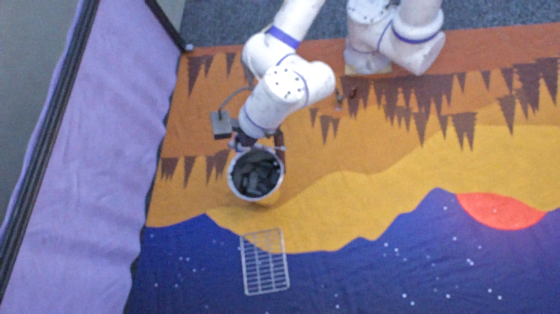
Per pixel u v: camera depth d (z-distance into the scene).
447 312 1.206
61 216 1.122
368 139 1.475
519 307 1.174
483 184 1.329
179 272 1.424
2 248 0.915
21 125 1.628
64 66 1.104
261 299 1.330
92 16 1.188
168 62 1.734
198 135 1.636
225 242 1.433
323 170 1.464
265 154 1.375
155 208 1.544
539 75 1.438
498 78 1.465
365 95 1.550
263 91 0.826
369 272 1.294
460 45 1.550
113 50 1.352
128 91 1.447
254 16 2.953
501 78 1.463
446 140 1.414
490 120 1.410
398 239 1.315
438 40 1.258
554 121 1.364
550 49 1.468
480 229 1.277
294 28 0.939
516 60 1.478
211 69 1.757
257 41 0.978
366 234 1.343
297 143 1.529
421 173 1.386
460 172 1.360
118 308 1.387
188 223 1.491
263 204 1.384
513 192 1.301
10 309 0.967
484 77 1.478
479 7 2.586
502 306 1.184
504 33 1.532
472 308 1.197
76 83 1.187
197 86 1.736
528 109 1.398
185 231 1.481
